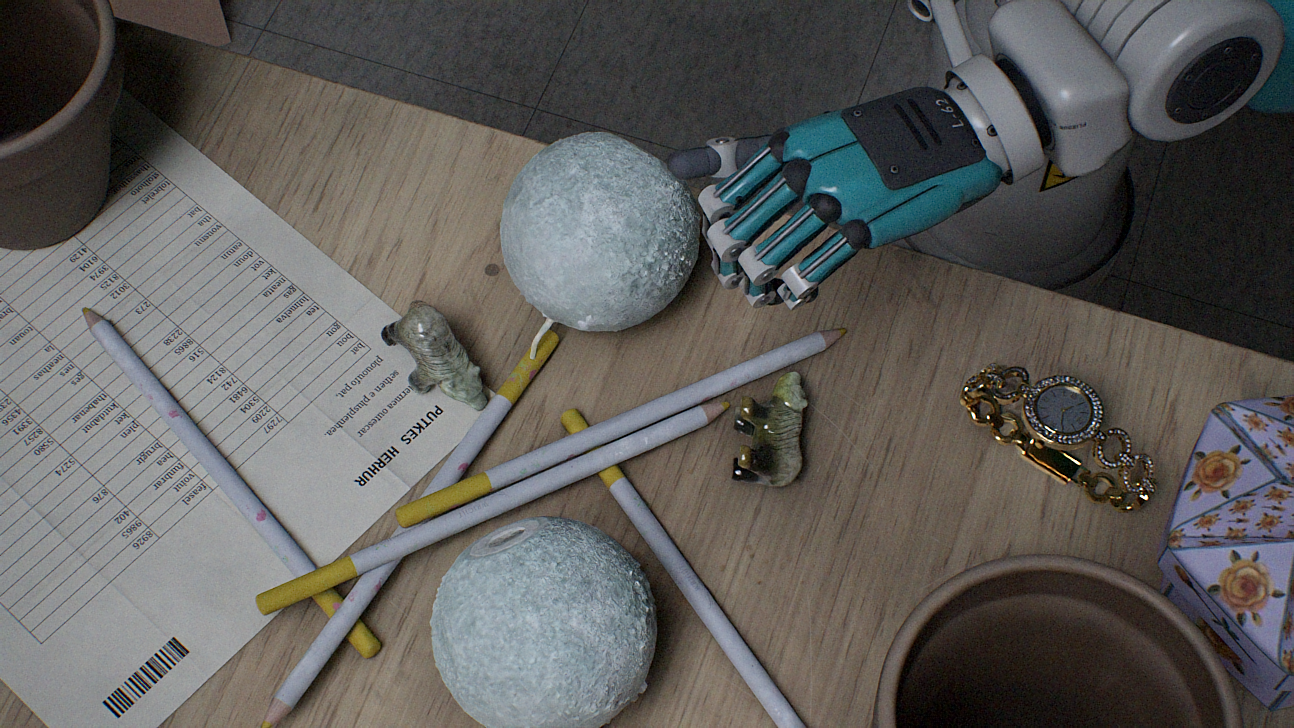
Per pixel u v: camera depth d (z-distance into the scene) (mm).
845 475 736
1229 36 595
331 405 752
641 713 689
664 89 1903
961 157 608
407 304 776
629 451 726
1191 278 1787
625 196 710
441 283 781
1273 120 1877
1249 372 757
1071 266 1001
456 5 1960
